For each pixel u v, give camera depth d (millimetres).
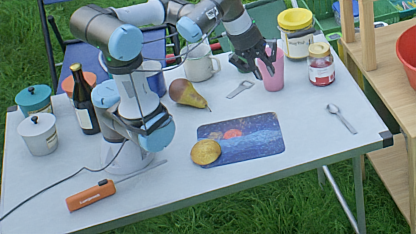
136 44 1497
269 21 2653
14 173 1769
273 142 1784
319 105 1902
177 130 1861
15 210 1655
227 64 2111
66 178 1730
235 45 1752
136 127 1576
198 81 2040
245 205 2393
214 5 1658
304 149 1754
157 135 1600
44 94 1921
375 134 1781
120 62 1501
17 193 1705
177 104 1960
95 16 1526
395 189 2201
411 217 1963
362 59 2063
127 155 1717
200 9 1646
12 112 1993
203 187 1669
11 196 1698
